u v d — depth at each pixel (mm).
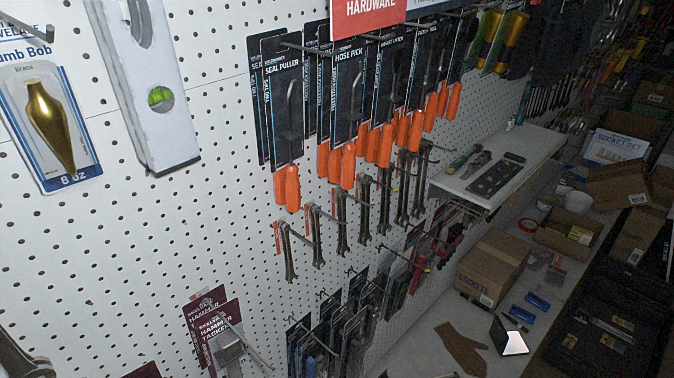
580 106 2092
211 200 612
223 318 617
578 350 1828
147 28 391
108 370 601
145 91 402
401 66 742
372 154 769
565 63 1061
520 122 1433
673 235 2026
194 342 691
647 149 2484
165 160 448
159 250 580
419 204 1086
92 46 415
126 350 611
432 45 696
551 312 1684
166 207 559
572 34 1015
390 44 637
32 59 335
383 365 1488
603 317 1977
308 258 873
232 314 658
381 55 633
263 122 597
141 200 527
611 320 1962
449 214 1198
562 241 1942
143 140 429
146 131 419
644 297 1898
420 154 1012
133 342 614
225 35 518
